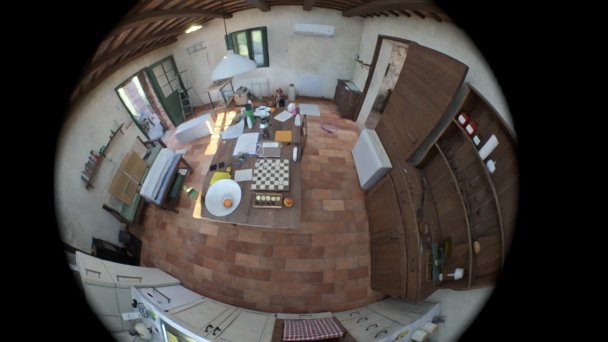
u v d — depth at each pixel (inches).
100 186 28.12
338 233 59.99
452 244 15.39
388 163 51.88
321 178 75.67
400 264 29.96
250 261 53.69
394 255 34.59
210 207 33.64
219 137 96.00
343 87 87.91
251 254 55.43
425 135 28.51
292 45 75.55
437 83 15.54
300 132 56.28
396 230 36.84
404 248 30.41
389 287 30.40
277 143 47.83
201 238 57.90
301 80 107.85
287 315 36.58
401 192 37.30
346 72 92.65
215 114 111.28
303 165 80.32
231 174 42.04
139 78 44.81
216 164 44.35
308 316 35.38
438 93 16.99
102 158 28.78
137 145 61.74
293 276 50.31
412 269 23.76
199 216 34.63
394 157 49.49
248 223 34.12
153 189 47.17
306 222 63.29
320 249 56.40
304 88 115.68
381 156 53.93
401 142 43.76
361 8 19.65
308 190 71.93
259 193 37.08
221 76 20.01
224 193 37.74
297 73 101.32
